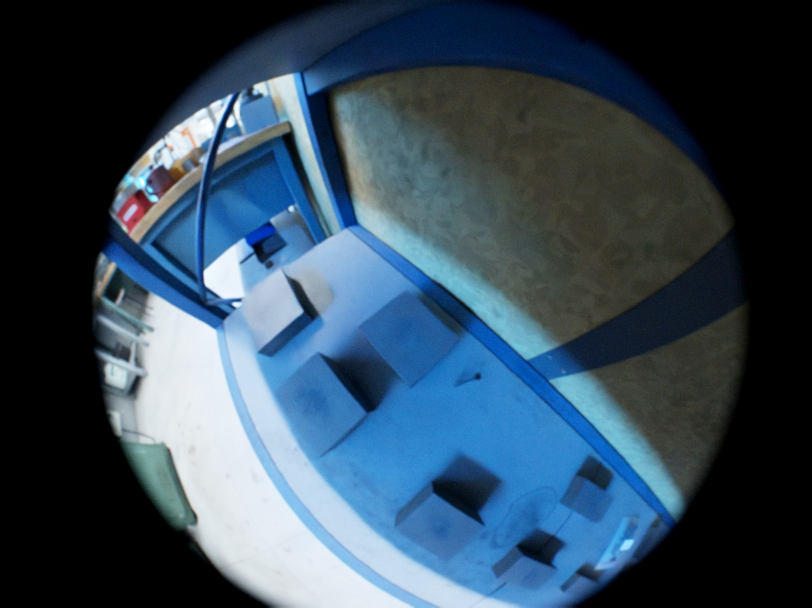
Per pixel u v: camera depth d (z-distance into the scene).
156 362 0.613
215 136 0.098
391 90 0.121
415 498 0.184
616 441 0.193
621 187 0.067
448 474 0.208
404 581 0.106
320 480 0.190
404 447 0.227
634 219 0.072
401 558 0.133
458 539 0.132
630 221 0.075
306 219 0.624
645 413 0.125
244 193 0.386
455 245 0.254
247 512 0.367
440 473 0.209
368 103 0.151
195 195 0.233
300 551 0.325
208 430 0.532
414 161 0.191
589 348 0.171
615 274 0.108
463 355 0.295
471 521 0.146
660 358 0.094
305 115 0.185
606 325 0.138
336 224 0.629
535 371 0.284
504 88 0.071
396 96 0.125
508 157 0.117
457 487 0.198
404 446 0.227
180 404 0.543
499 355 0.297
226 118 0.090
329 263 0.381
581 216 0.106
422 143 0.162
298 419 0.193
